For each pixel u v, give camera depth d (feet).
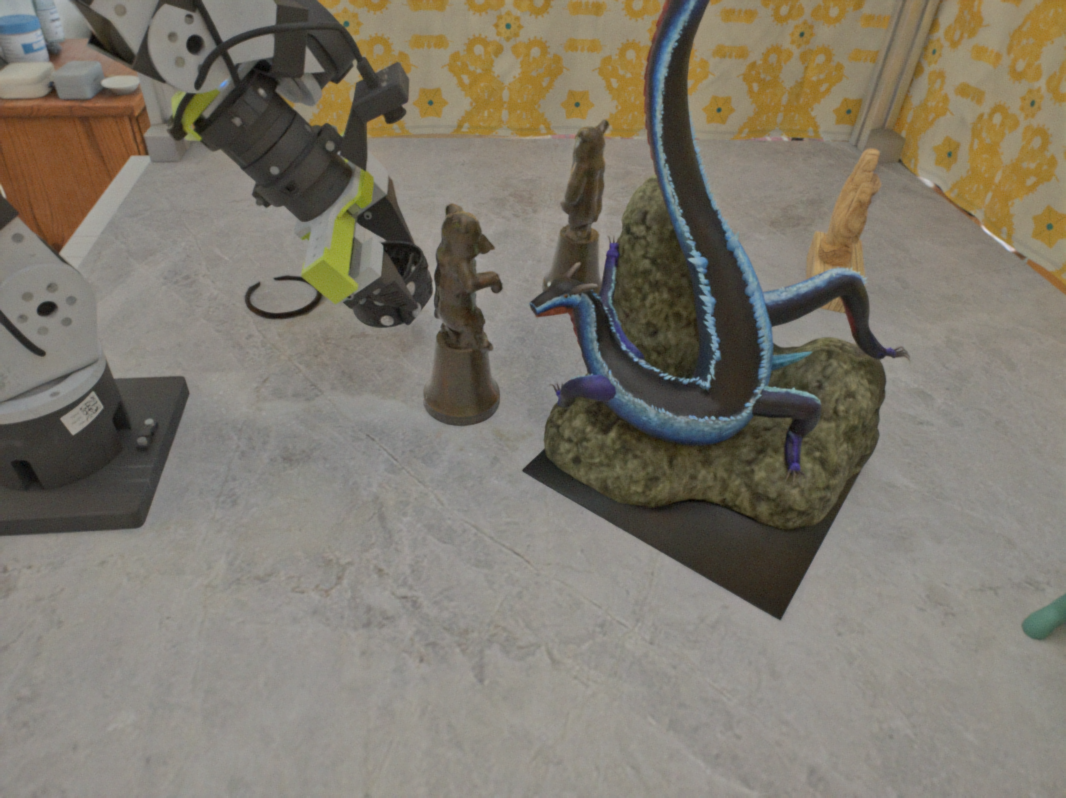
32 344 1.375
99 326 2.090
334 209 1.696
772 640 1.417
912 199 3.103
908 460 1.834
